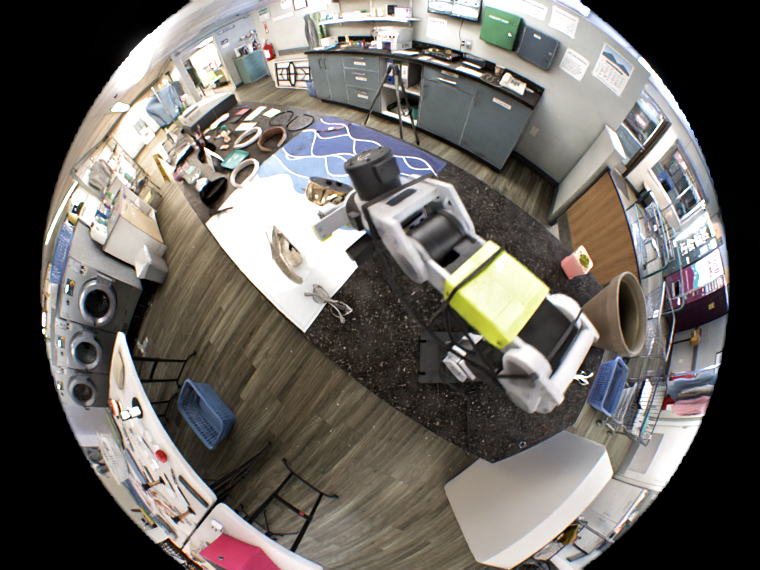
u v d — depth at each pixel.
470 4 0.466
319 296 0.532
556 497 0.397
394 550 0.864
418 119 1.767
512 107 1.070
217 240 0.614
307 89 2.408
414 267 0.202
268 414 1.269
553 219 1.578
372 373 0.504
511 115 1.141
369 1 0.744
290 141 0.736
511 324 0.152
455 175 0.661
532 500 0.492
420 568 0.725
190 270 1.587
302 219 0.620
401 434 1.241
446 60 1.118
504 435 0.444
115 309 0.924
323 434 1.241
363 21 1.069
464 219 0.207
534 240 0.595
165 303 1.500
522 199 1.724
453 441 0.449
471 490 0.875
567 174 1.519
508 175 1.806
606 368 1.153
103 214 0.742
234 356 1.382
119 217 0.840
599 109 0.670
